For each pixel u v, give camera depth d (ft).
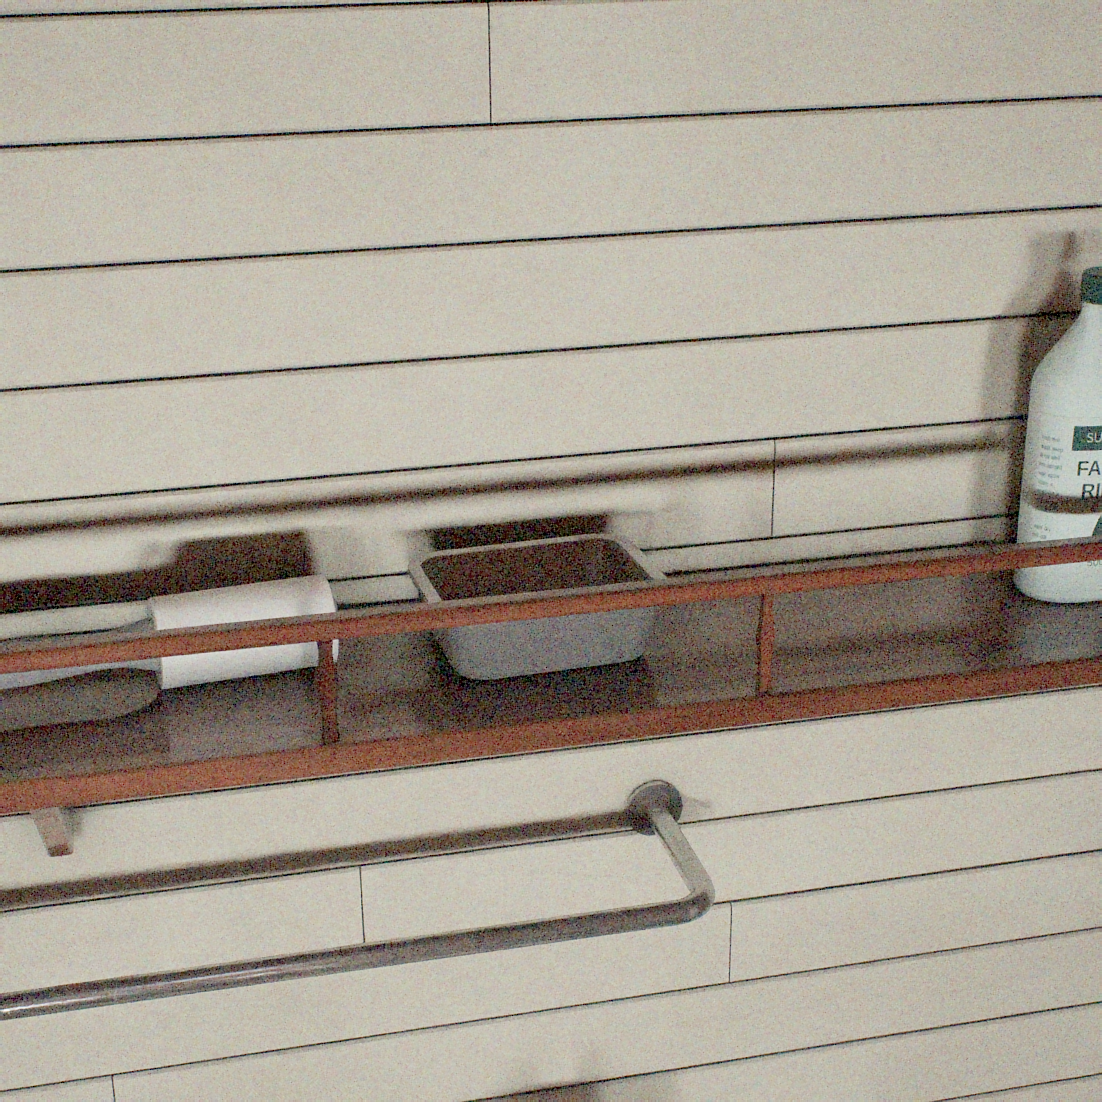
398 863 4.027
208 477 3.603
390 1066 4.214
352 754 3.175
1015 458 4.004
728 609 3.714
